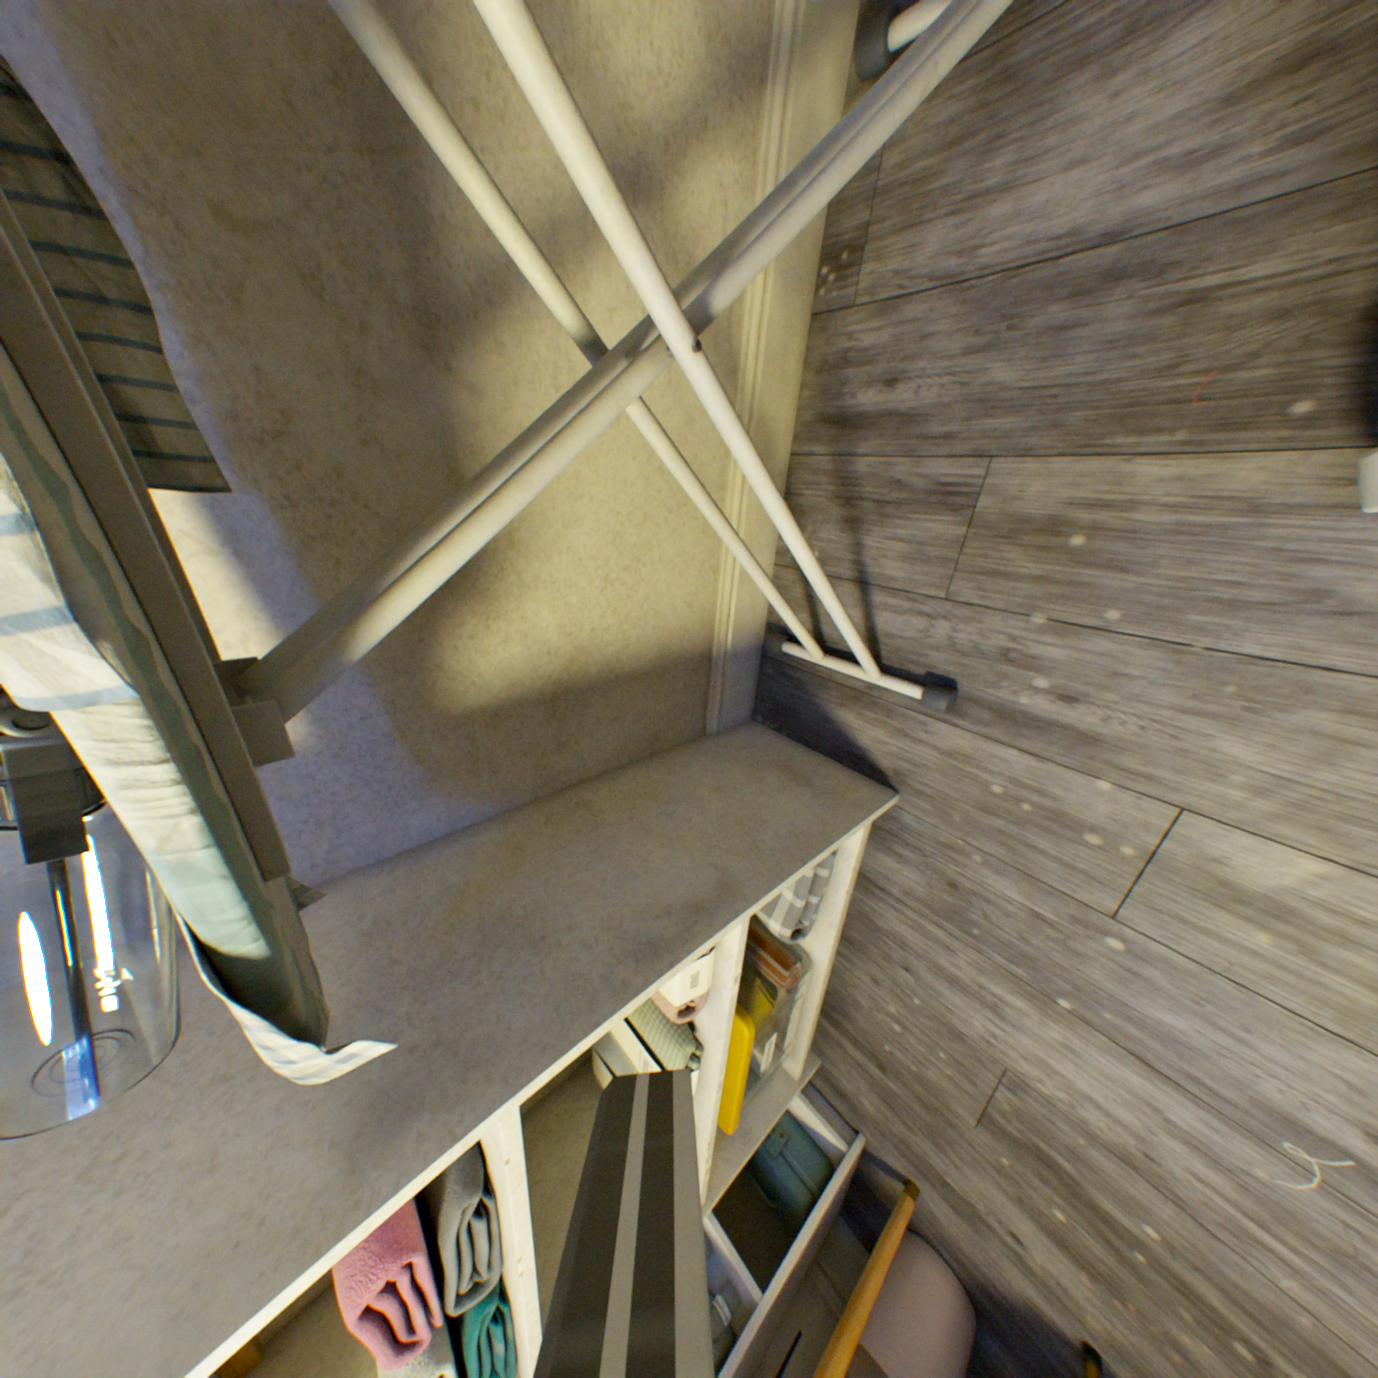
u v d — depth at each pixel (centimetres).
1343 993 58.4
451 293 50.9
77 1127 42.0
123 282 35.7
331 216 44.3
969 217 64.3
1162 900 66.8
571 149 28.8
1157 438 56.8
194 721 25.1
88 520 19.6
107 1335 33.5
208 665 24.9
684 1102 7.4
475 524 34.5
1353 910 56.1
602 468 67.9
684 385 71.9
